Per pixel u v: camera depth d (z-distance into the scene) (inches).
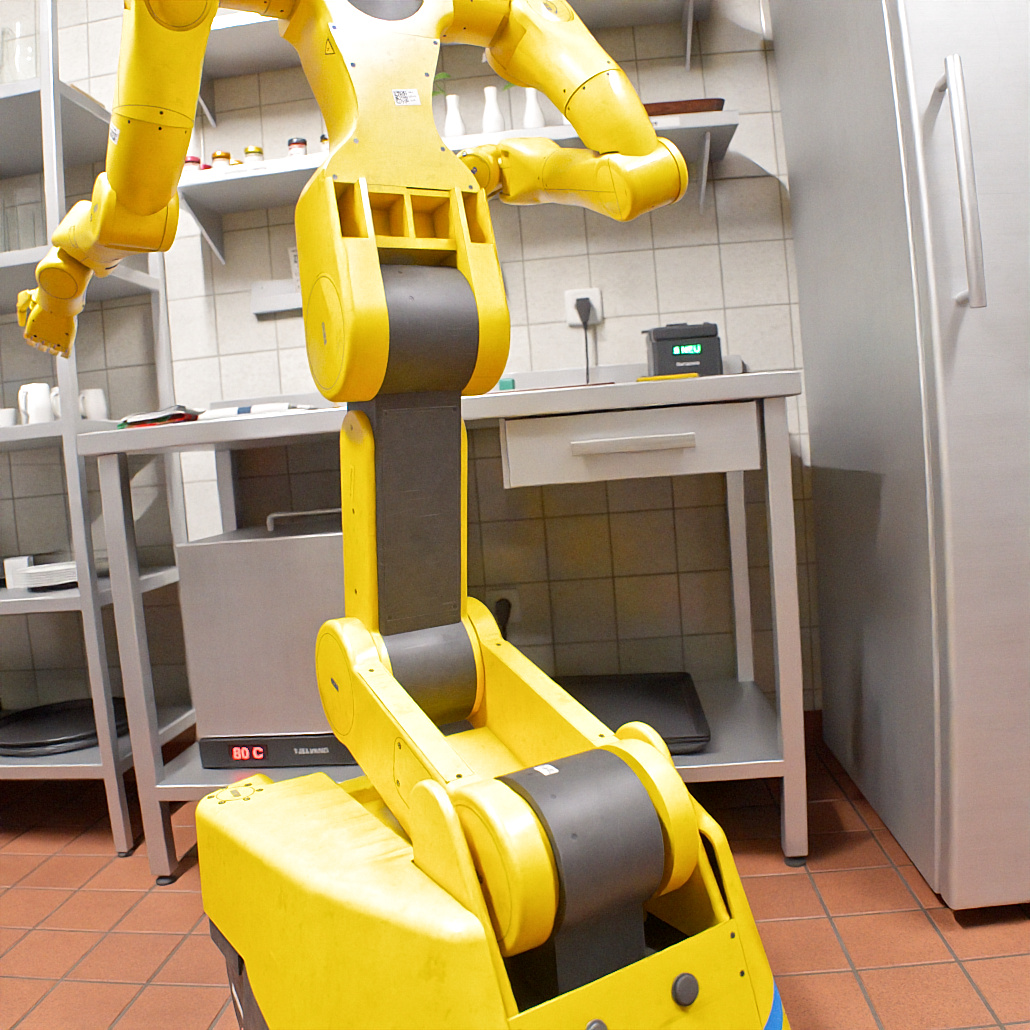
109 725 68.55
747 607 78.69
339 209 39.86
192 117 38.95
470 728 72.32
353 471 41.06
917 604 52.65
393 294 37.41
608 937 32.08
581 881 29.82
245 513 84.69
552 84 43.26
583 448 57.36
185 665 86.39
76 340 84.90
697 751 62.07
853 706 68.86
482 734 43.08
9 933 57.18
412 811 32.90
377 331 36.84
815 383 73.86
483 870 30.65
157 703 86.97
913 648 53.84
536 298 80.83
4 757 71.82
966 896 48.71
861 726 66.79
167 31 36.31
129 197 39.49
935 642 50.31
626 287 80.07
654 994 30.52
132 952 54.53
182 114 38.18
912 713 54.63
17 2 82.88
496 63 45.63
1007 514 46.97
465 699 43.01
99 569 79.18
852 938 50.25
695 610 81.73
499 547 82.84
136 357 84.48
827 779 74.60
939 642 49.27
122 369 84.70
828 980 46.44
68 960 53.64
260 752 65.70
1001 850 48.34
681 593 81.72
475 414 58.14
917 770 54.08
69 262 50.64
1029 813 48.05
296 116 81.41
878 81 50.40
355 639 40.95
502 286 40.17
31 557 78.40
